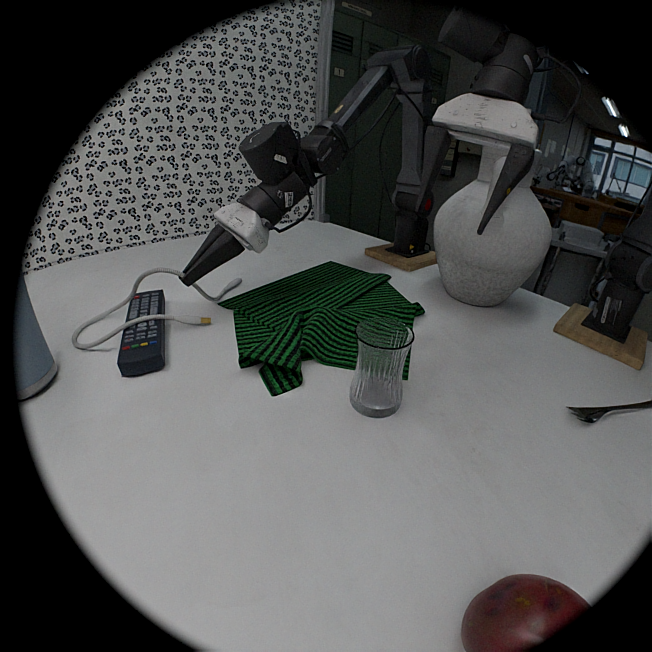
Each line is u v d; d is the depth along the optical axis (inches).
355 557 8.02
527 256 18.60
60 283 20.87
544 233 18.36
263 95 30.71
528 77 10.84
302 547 8.12
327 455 10.82
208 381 13.48
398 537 8.58
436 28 77.53
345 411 12.69
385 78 18.33
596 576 7.47
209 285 22.03
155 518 8.21
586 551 8.21
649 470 10.80
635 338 19.26
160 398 12.30
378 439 11.61
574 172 262.74
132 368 12.87
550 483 10.37
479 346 17.92
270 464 10.30
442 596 7.27
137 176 26.28
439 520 9.10
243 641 5.98
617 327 18.74
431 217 104.16
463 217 18.88
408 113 22.90
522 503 9.68
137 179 26.40
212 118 28.46
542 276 56.17
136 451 10.03
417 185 26.03
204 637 5.86
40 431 9.83
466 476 10.50
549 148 197.83
